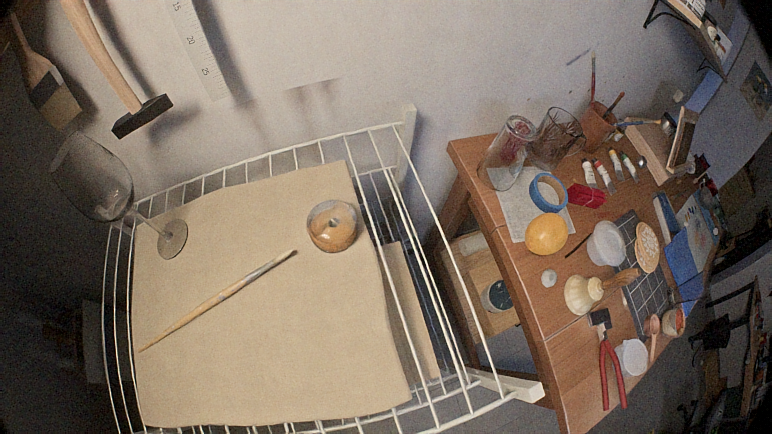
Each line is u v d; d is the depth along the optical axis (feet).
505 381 0.920
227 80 0.940
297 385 0.818
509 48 1.165
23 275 1.005
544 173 1.598
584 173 1.723
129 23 0.476
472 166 1.711
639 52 1.158
